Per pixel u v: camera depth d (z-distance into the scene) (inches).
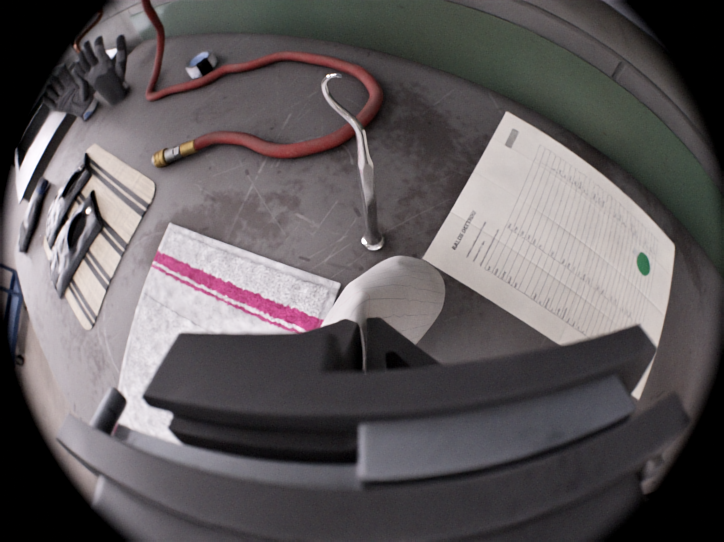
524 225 11.59
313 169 12.84
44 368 44.82
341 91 14.08
